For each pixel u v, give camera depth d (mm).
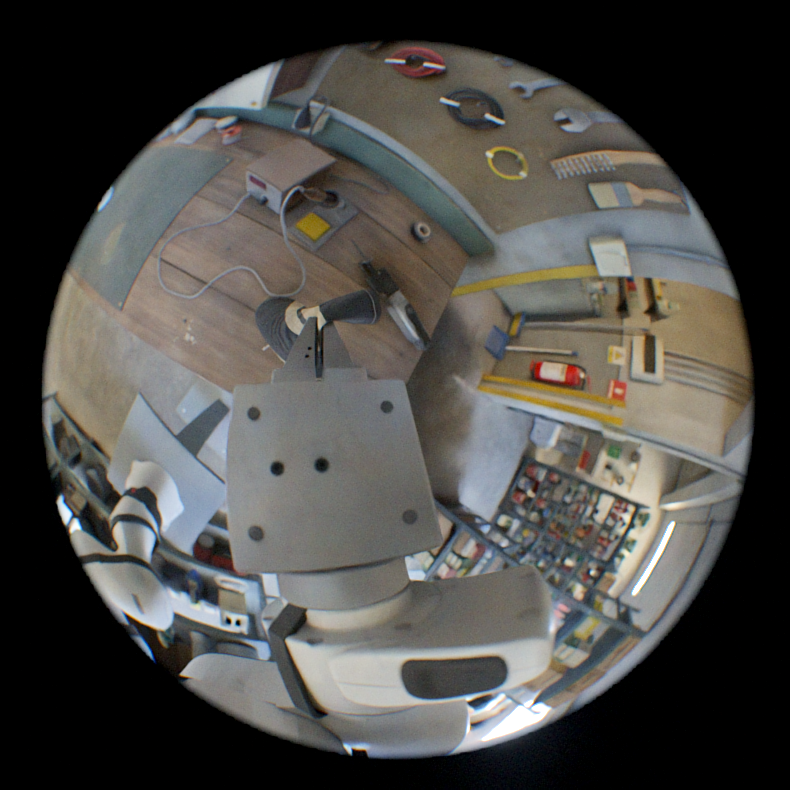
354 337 453
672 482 1517
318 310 147
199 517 367
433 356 1670
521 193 277
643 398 833
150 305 213
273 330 200
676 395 595
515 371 1826
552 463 3598
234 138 141
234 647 308
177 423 872
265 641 438
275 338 205
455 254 536
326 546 67
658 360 724
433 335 1635
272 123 171
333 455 85
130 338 588
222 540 980
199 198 193
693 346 460
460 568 1458
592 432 3476
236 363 345
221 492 400
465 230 467
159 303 226
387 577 68
